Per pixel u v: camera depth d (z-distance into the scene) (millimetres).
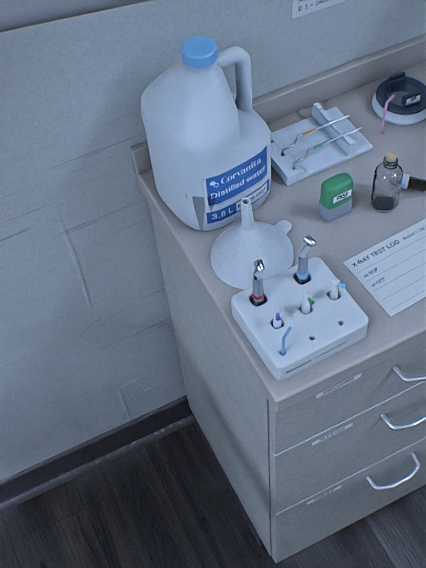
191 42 991
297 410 1075
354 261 1098
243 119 1082
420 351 1119
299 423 1112
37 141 1110
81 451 1803
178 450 1876
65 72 1046
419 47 1298
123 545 1752
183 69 1005
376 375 1110
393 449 1394
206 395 1520
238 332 1047
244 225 1050
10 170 1126
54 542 1767
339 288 1032
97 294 1424
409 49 1291
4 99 1034
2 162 1109
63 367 1544
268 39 1162
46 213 1220
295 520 1443
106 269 1384
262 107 1238
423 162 1198
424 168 1191
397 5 1227
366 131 1245
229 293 1084
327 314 1010
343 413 1159
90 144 1158
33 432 1670
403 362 1120
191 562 1720
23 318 1380
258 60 1184
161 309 1549
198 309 1237
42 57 1013
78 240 1298
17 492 1811
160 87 1031
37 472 1784
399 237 1117
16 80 1020
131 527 1775
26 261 1279
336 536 1729
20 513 1812
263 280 1081
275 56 1193
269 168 1135
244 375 1118
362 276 1083
